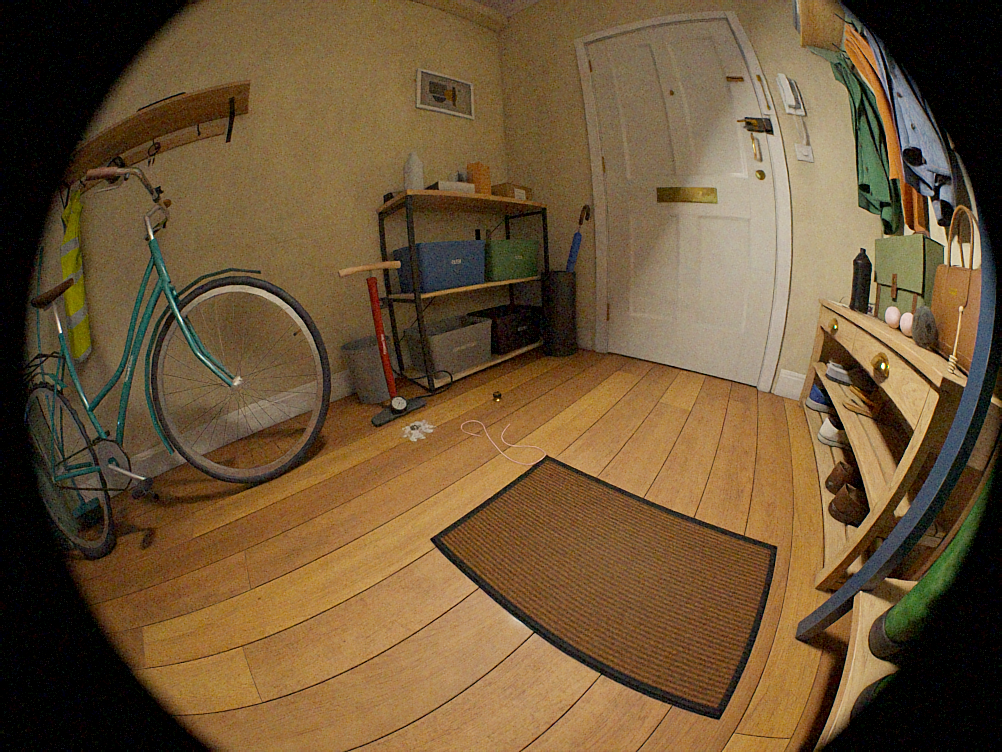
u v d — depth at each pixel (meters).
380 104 0.965
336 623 0.326
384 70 0.873
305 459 0.812
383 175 1.145
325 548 0.497
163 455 0.555
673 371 1.346
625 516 0.584
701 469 0.688
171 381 0.605
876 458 0.260
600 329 1.620
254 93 0.477
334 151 0.920
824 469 0.475
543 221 1.578
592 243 1.489
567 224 1.552
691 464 0.716
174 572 0.224
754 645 0.204
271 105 0.580
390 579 0.451
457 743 0.143
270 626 0.260
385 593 0.417
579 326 1.736
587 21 0.806
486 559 0.509
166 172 0.331
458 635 0.348
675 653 0.257
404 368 1.513
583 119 1.203
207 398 0.758
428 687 0.242
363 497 0.676
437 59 1.032
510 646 0.329
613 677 0.246
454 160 1.399
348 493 0.684
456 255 1.238
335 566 0.456
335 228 1.067
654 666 0.246
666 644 0.279
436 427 1.016
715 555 0.423
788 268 0.808
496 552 0.526
